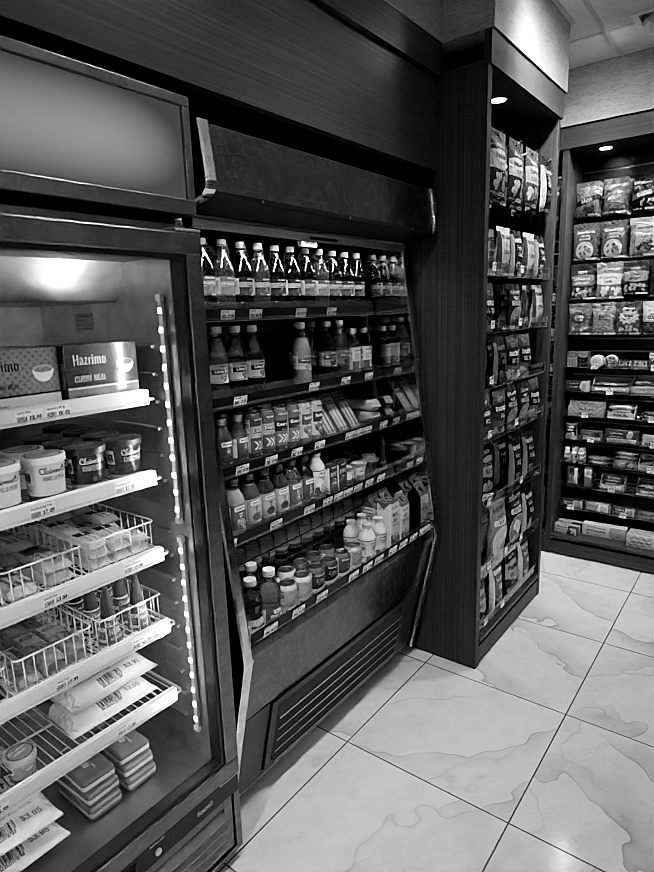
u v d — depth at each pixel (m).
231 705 1.621
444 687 2.494
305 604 1.870
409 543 2.383
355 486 2.350
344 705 2.401
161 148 1.289
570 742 2.158
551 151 2.799
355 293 2.450
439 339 2.421
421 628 2.746
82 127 1.144
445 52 2.276
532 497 3.131
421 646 2.765
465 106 2.185
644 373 3.571
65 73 1.108
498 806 1.892
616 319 3.519
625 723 2.246
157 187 1.291
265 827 1.843
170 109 1.297
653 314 3.318
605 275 3.430
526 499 3.068
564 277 3.478
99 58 1.203
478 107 2.157
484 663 2.653
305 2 1.619
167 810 1.480
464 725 2.264
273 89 1.556
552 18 2.510
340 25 1.746
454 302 2.352
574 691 2.441
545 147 2.812
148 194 1.265
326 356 2.273
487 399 2.509
